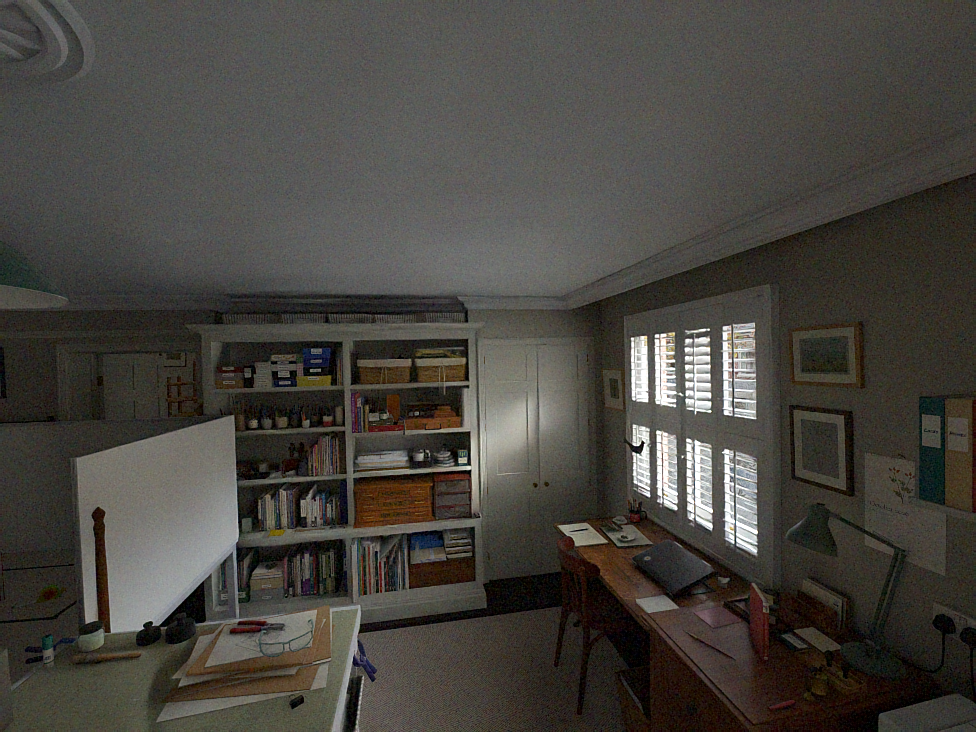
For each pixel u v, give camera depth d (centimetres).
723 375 219.7
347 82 79.0
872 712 125.6
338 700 113.3
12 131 90.1
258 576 292.5
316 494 315.6
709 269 233.9
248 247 185.8
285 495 299.3
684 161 114.2
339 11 62.7
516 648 266.9
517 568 356.0
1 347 282.8
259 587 292.1
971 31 67.7
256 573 292.3
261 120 90.3
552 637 276.8
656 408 281.3
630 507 290.3
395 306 348.1
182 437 212.8
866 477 153.7
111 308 295.6
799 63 75.8
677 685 153.6
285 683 118.9
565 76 78.8
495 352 350.9
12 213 136.7
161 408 398.4
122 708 110.5
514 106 87.9
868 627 153.7
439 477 319.3
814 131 99.4
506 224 164.1
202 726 104.9
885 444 147.4
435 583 309.2
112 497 162.3
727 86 82.4
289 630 138.3
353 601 289.5
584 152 108.3
